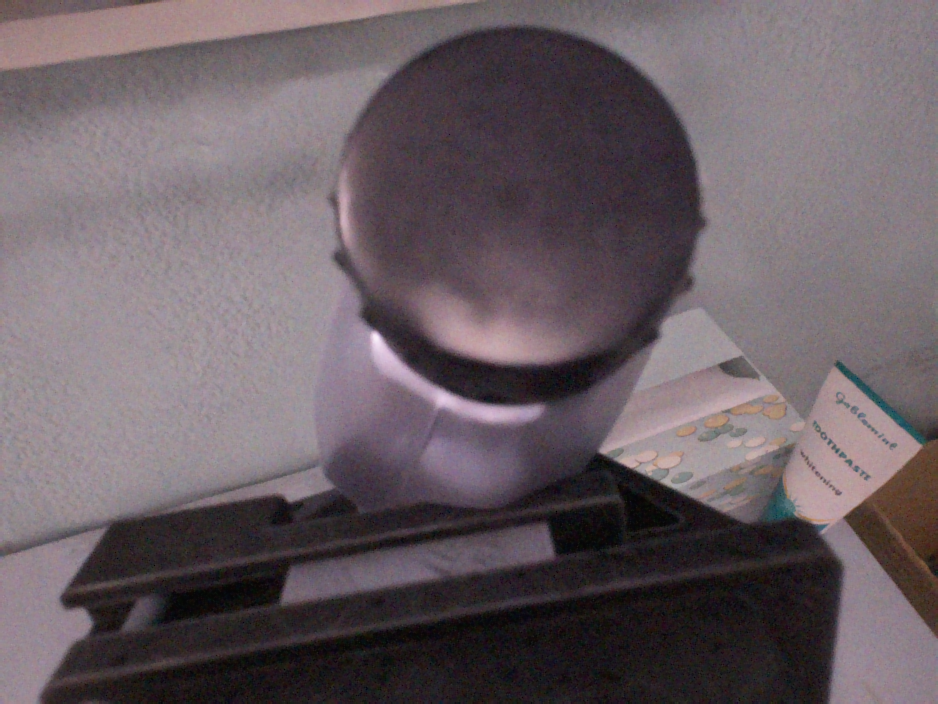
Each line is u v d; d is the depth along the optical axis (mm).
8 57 233
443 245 65
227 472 476
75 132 279
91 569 100
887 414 312
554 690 73
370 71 301
